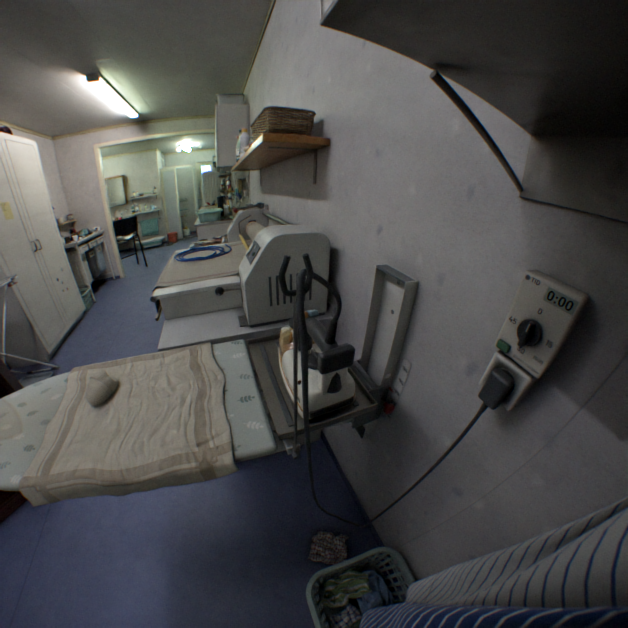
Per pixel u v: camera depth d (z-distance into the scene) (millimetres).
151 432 363
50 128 1677
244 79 1741
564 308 180
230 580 636
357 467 897
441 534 441
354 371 580
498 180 250
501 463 304
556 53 65
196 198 5747
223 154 1931
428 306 447
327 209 770
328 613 552
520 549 79
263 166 1392
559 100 102
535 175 197
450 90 130
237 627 493
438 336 434
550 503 215
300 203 990
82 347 1815
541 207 207
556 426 220
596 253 160
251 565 699
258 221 1390
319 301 828
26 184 1249
